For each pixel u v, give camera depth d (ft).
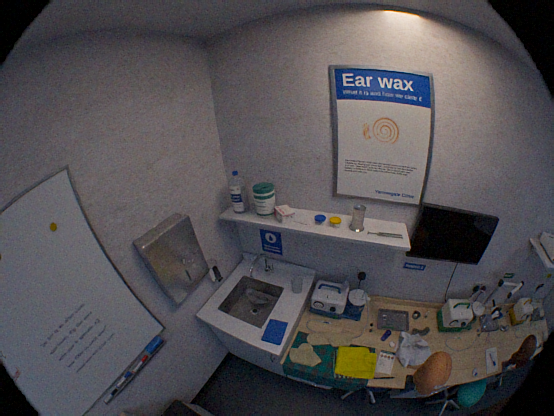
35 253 0.847
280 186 3.388
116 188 1.860
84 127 1.276
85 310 1.386
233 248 4.447
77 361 1.003
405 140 2.039
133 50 1.407
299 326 3.392
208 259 3.661
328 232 2.708
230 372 4.296
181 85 2.360
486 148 1.332
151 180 2.332
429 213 2.119
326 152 2.713
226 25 2.001
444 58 1.094
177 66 2.155
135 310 2.130
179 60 2.137
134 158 2.020
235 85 2.737
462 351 1.618
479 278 2.085
